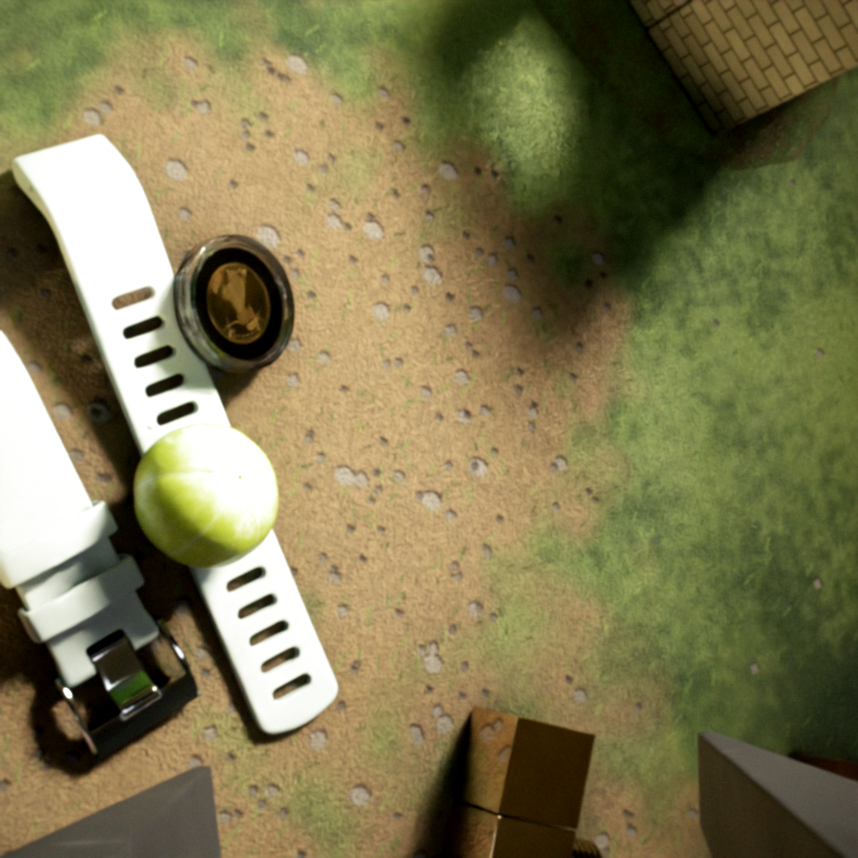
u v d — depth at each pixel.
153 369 0.313
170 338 0.315
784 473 0.421
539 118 0.390
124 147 0.325
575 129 0.396
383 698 0.342
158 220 0.327
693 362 0.407
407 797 0.342
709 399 0.409
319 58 0.355
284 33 0.351
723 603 0.402
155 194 0.328
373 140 0.361
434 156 0.370
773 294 0.428
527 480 0.372
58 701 0.301
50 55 0.319
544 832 0.331
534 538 0.371
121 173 0.307
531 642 0.366
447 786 0.348
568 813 0.335
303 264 0.346
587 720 0.372
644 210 0.405
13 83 0.314
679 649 0.391
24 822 0.295
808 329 0.434
